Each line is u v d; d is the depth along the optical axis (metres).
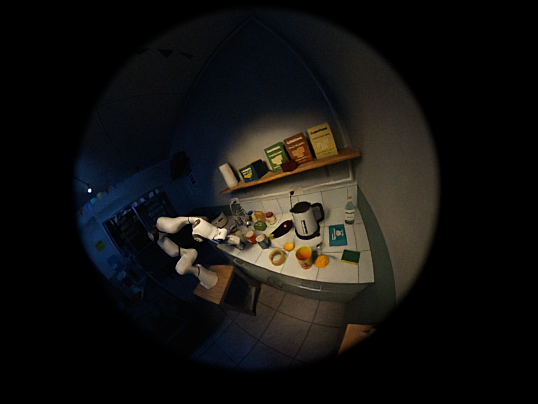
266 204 1.030
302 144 0.487
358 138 0.299
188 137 1.238
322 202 0.701
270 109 0.583
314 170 0.643
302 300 0.623
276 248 0.623
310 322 0.369
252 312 0.610
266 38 0.245
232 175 0.923
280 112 0.564
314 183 0.685
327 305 0.450
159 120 0.904
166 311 0.318
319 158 0.474
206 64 0.506
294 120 0.550
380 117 0.106
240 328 0.474
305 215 0.530
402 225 0.086
